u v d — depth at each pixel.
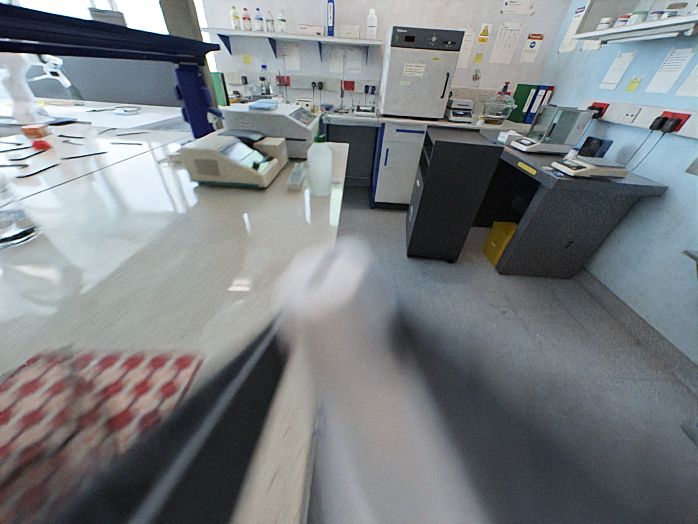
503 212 2.450
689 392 1.271
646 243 1.529
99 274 0.453
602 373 1.328
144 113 2.248
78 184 0.754
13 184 0.729
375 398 0.073
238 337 0.365
